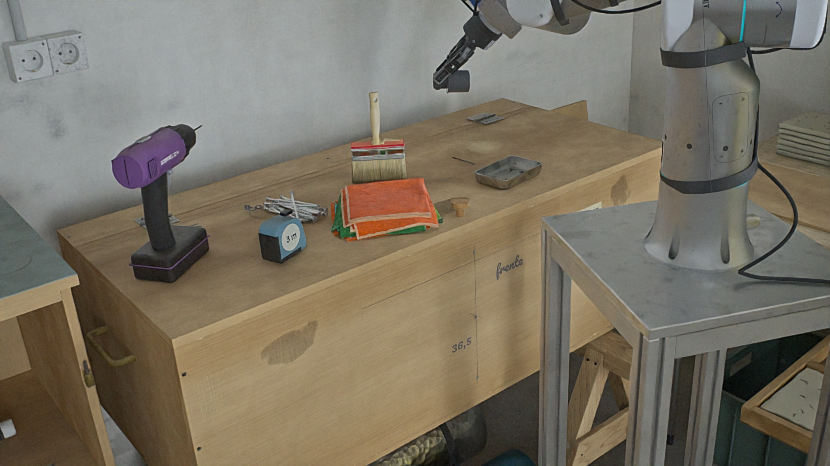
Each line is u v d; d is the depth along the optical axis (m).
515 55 2.317
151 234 1.298
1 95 1.528
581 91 2.535
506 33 1.766
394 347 1.428
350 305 1.338
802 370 1.978
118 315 1.341
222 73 1.791
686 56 1.107
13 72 1.494
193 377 1.193
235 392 1.248
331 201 1.566
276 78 1.876
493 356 1.601
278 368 1.285
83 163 1.661
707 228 1.188
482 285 1.521
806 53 2.191
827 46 2.141
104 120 1.662
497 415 2.290
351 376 1.386
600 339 1.797
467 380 1.574
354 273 1.323
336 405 1.384
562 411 1.525
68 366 1.299
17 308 1.148
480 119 1.953
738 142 1.140
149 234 1.301
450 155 1.758
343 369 1.370
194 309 1.225
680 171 1.177
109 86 1.648
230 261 1.361
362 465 1.465
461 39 1.862
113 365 1.320
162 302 1.249
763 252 1.245
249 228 1.475
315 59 1.924
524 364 1.670
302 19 1.872
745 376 2.182
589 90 2.556
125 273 1.341
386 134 1.905
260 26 1.814
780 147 1.997
